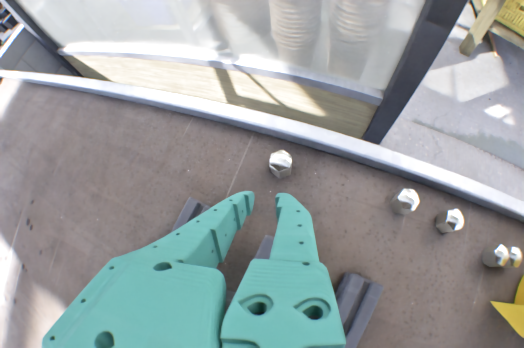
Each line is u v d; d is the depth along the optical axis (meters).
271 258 0.068
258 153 0.170
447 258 0.131
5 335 0.144
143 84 1.002
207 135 0.179
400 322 0.124
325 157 0.163
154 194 0.170
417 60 0.413
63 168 0.191
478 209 0.137
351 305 0.114
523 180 0.756
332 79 0.614
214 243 0.089
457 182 0.135
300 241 0.075
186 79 0.852
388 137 0.898
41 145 0.206
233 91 0.831
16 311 0.152
